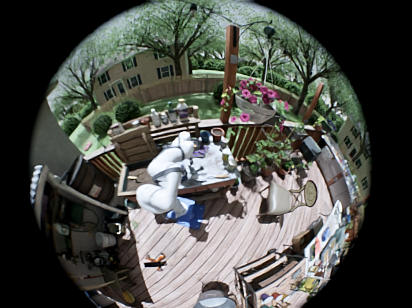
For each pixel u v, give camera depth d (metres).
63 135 0.453
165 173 0.356
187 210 0.874
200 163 0.986
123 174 0.943
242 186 1.747
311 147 1.272
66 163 0.578
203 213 1.519
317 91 0.515
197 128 0.993
